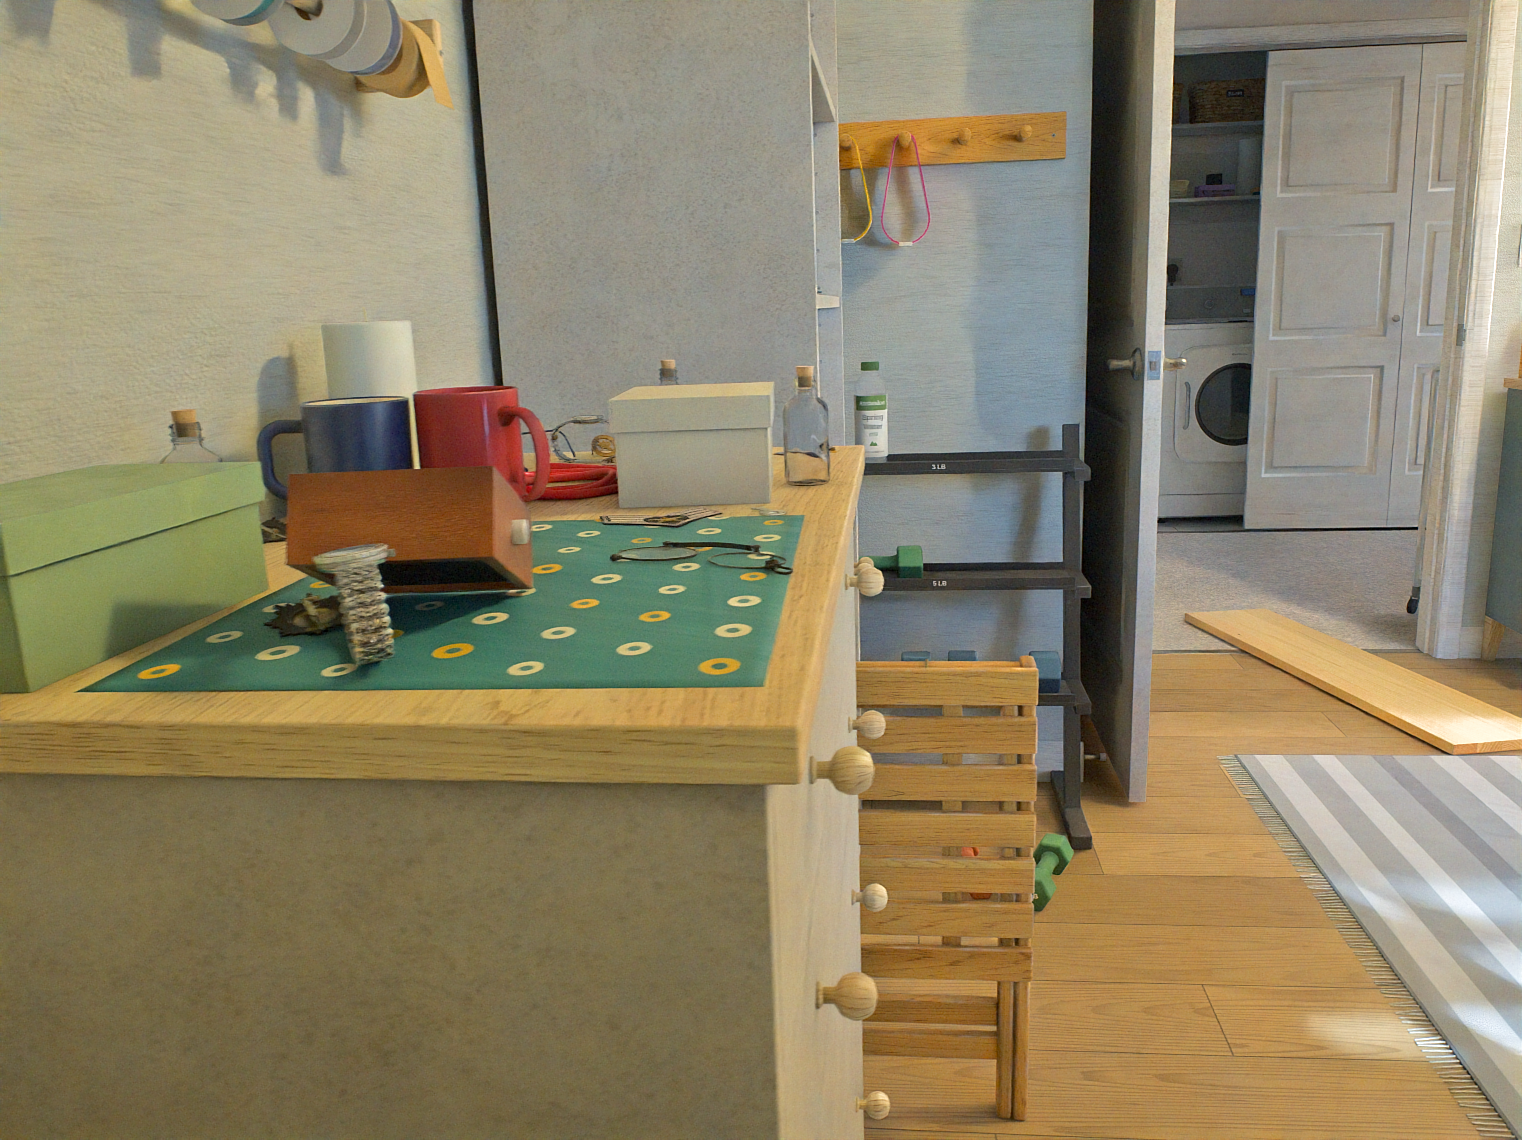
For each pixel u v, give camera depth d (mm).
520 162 1414
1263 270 4932
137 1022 507
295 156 1002
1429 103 4715
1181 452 5304
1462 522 3248
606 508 928
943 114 2323
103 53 756
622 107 1386
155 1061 511
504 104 1401
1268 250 4912
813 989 667
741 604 610
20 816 490
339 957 487
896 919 1459
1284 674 3256
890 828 1432
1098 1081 1594
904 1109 1554
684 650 531
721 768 438
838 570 714
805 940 619
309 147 1026
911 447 2479
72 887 495
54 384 711
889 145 2331
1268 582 4289
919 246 2385
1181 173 5841
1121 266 2466
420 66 1046
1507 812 2337
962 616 2548
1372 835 2265
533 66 1387
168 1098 515
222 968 495
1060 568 2346
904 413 2464
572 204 1419
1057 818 2411
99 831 487
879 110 2335
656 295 1432
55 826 489
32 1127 527
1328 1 4648
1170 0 2091
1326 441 5061
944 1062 1648
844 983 681
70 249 725
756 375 1440
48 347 706
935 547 2521
